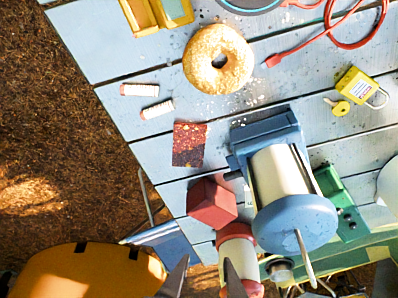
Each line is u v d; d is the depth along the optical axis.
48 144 1.265
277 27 0.345
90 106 1.168
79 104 1.158
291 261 0.887
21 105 1.138
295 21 0.342
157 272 1.868
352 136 0.466
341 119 0.440
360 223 0.503
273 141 0.384
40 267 1.623
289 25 0.344
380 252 1.327
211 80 0.351
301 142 0.388
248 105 0.409
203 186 0.470
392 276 2.421
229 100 0.401
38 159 1.311
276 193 0.323
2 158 1.290
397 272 2.382
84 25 0.323
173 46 0.347
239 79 0.352
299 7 0.329
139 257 1.797
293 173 0.341
